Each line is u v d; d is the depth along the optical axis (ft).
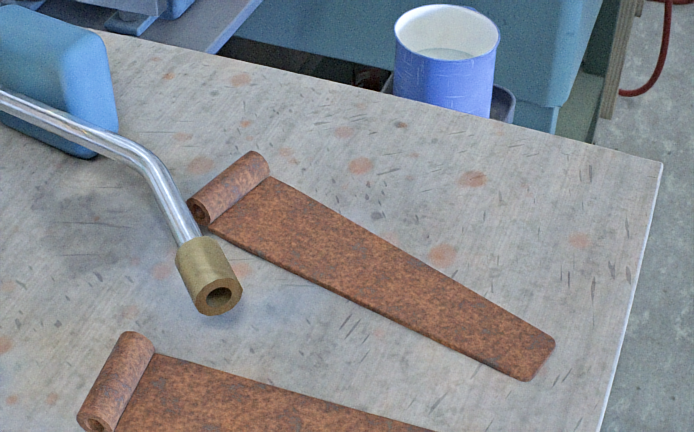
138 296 1.206
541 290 1.218
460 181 1.362
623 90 6.479
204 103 1.486
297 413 1.072
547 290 1.218
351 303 1.201
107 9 2.244
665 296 5.238
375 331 1.170
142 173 1.224
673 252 5.479
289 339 1.160
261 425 1.061
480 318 1.172
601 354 1.145
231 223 1.285
